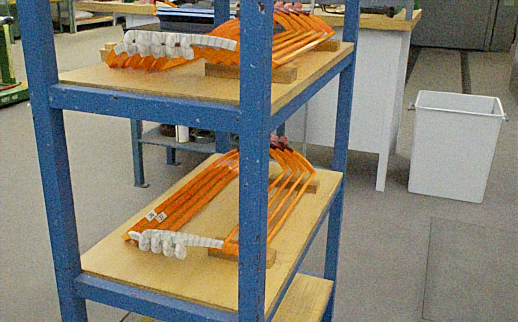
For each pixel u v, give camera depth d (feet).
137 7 8.616
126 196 7.897
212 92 2.460
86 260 3.155
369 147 8.121
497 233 7.046
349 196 8.076
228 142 5.007
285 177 4.268
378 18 7.295
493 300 5.614
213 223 3.640
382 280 5.927
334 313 5.344
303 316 4.490
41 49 2.504
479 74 17.737
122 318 5.195
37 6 2.441
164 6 8.436
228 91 2.486
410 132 11.295
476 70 18.430
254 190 2.319
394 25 7.247
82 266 3.092
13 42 21.951
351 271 6.088
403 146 10.397
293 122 8.446
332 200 4.311
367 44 7.607
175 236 2.953
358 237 6.857
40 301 5.424
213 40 2.506
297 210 3.863
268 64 2.156
